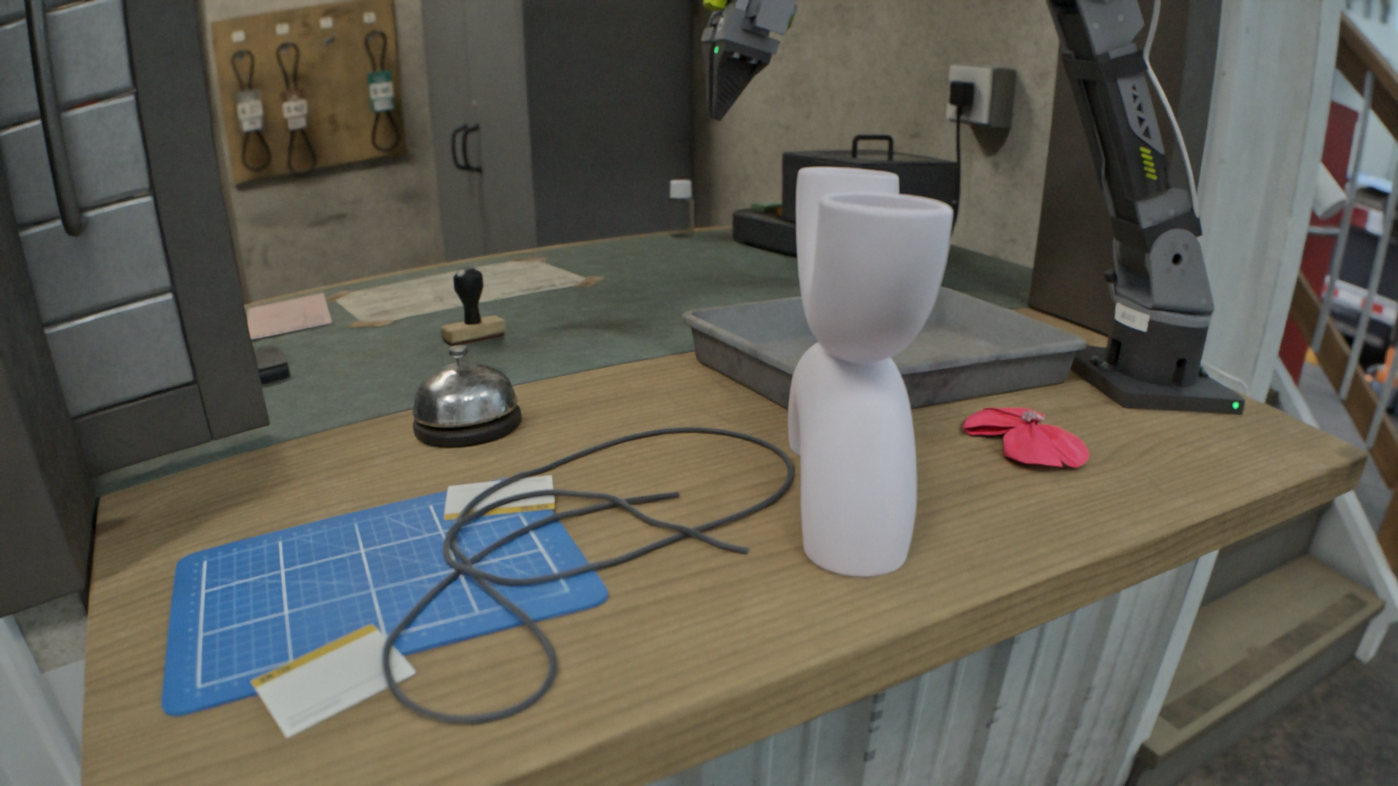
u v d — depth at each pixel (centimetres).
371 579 49.1
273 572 50.1
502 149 180.8
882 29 124.6
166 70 47.9
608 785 40.3
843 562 48.4
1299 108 81.8
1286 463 64.4
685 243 127.1
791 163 109.6
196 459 65.8
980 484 58.6
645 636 44.6
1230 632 176.6
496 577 47.7
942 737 114.9
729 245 125.6
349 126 226.4
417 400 63.9
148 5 44.4
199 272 57.7
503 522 54.0
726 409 69.2
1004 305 99.8
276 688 41.1
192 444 64.7
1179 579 127.6
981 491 57.7
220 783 36.5
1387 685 191.4
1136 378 74.4
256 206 228.0
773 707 43.1
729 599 47.2
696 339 77.2
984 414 65.8
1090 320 92.5
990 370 70.6
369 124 228.9
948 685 109.4
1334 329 185.5
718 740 42.4
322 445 66.2
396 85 225.6
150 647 44.8
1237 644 173.0
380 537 53.0
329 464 63.1
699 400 70.9
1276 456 65.5
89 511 57.2
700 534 51.4
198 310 59.2
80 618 53.1
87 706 40.8
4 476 43.5
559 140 169.7
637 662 42.9
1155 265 67.2
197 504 58.9
